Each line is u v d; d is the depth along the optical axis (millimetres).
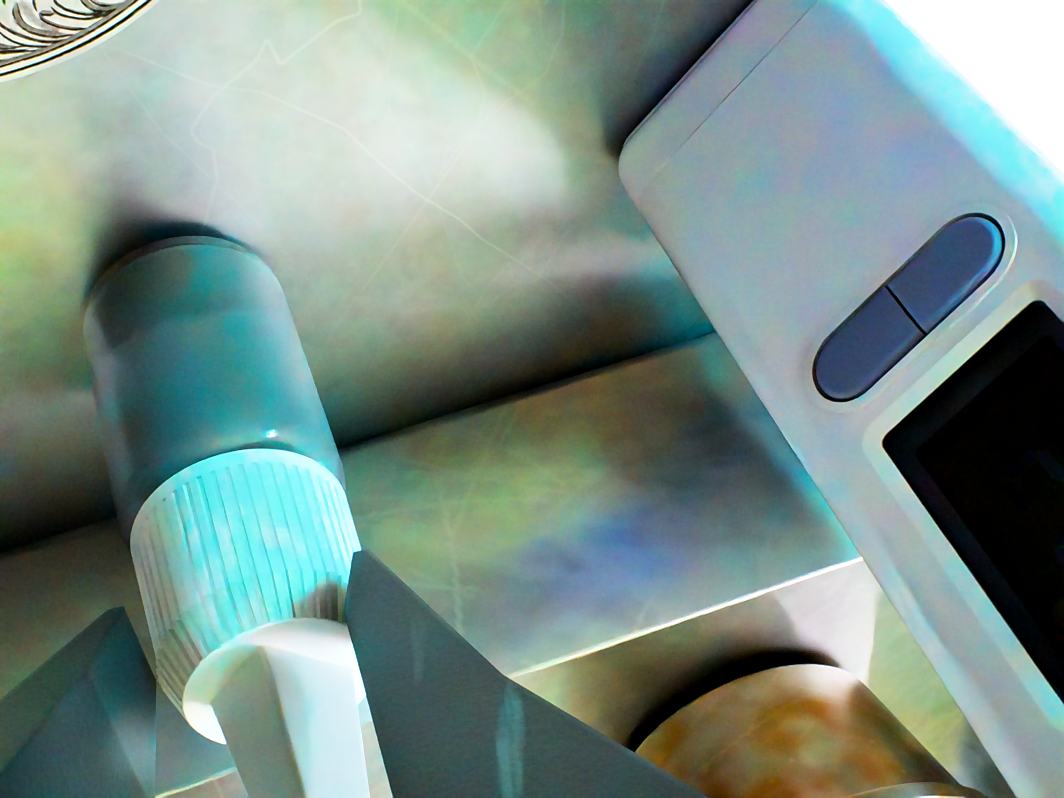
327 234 189
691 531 190
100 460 202
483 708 104
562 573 188
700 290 173
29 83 164
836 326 156
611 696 277
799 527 188
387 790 274
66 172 172
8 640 190
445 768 97
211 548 148
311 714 142
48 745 121
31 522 206
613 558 188
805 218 165
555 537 192
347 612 129
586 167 195
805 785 255
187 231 183
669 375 212
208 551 147
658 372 213
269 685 141
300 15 169
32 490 202
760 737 265
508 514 196
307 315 197
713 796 261
